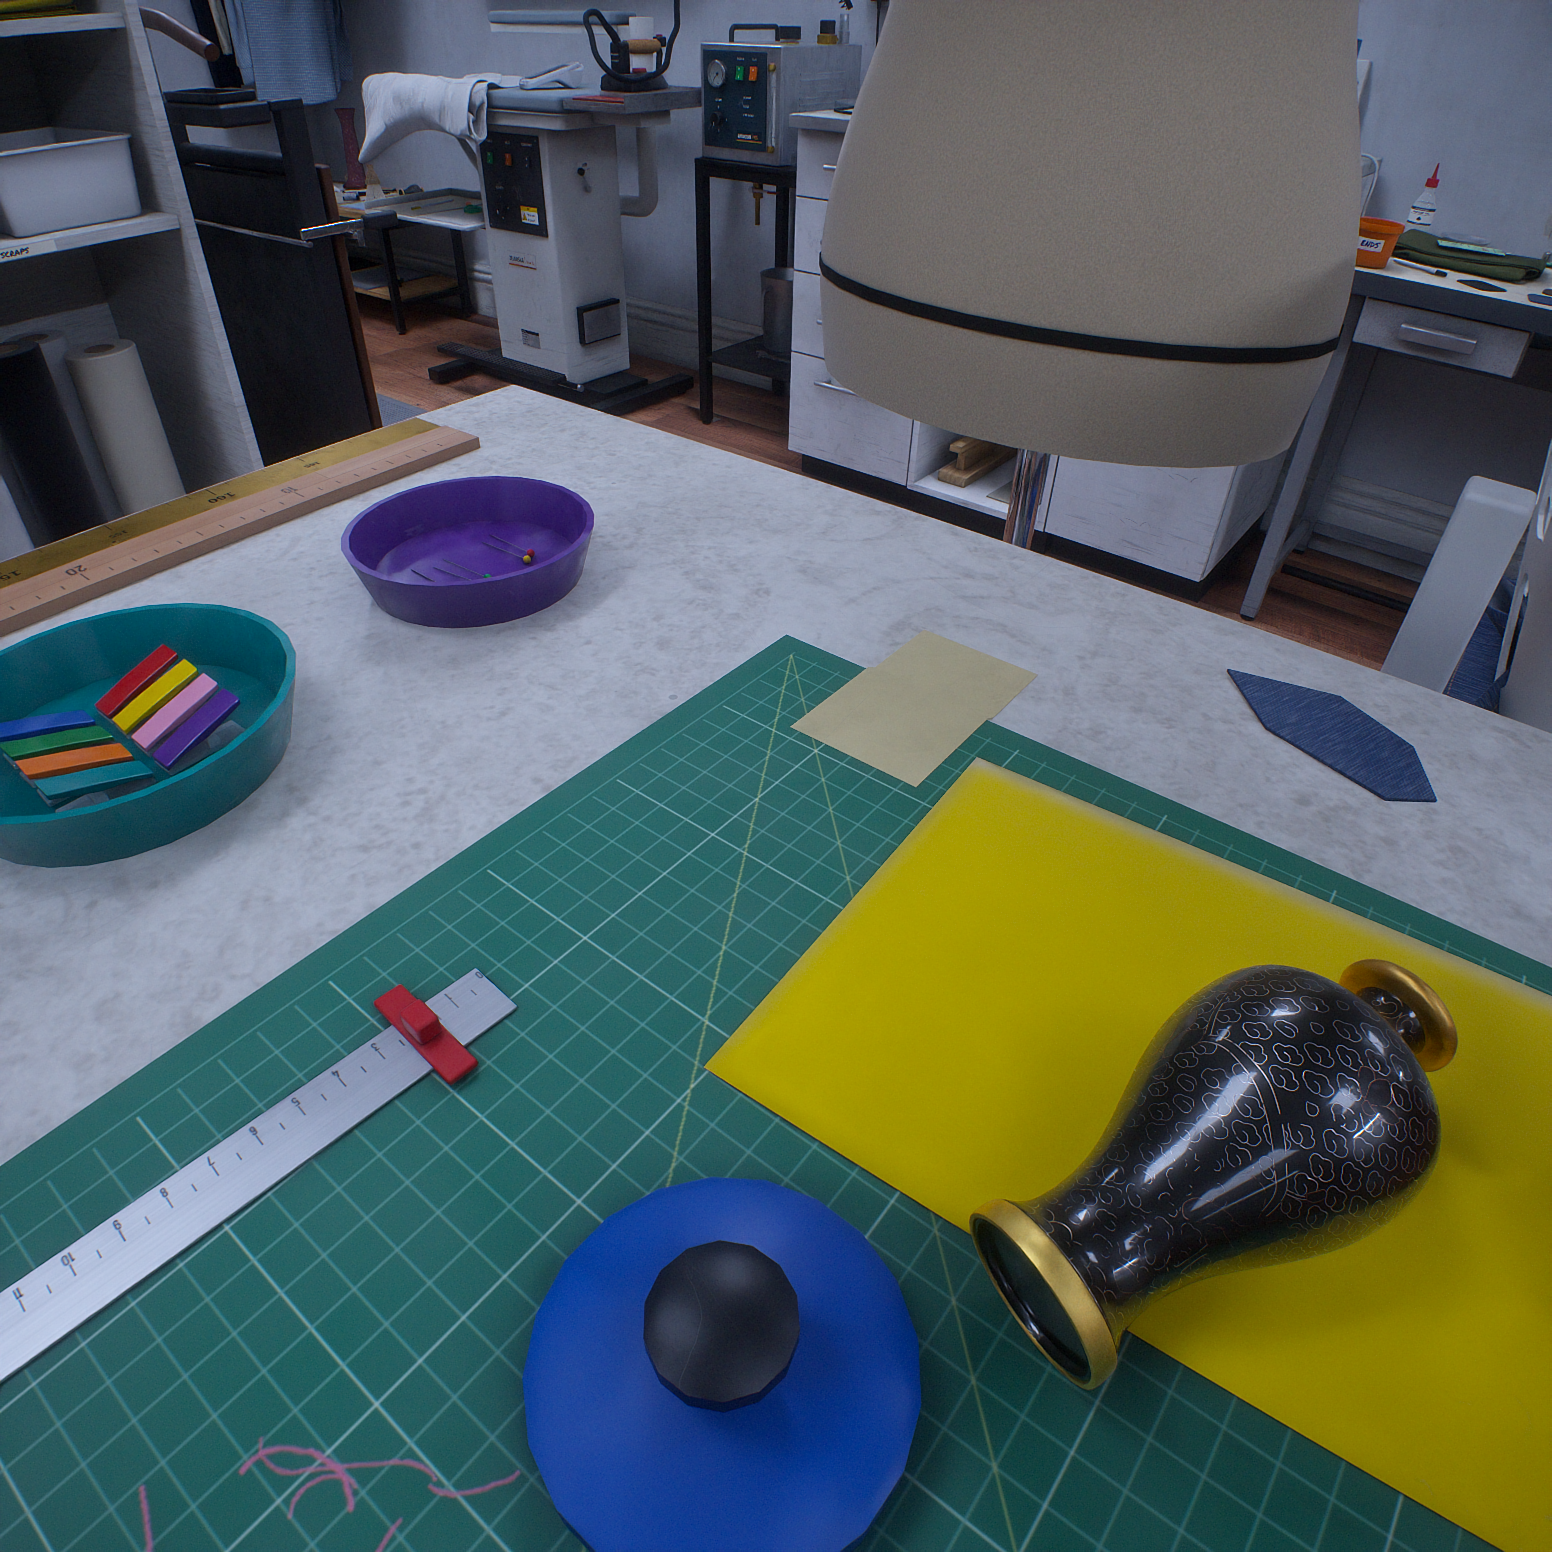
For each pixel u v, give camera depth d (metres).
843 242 0.608
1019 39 0.482
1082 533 2.297
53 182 1.274
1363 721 0.334
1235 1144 0.163
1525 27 1.763
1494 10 1.779
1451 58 1.862
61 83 1.417
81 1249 0.183
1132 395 0.537
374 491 0.467
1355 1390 0.169
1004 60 0.490
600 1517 0.143
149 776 0.287
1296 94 0.462
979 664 0.357
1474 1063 0.224
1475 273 1.739
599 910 0.258
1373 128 2.006
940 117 0.522
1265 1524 0.153
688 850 0.276
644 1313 0.151
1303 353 0.529
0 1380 0.164
